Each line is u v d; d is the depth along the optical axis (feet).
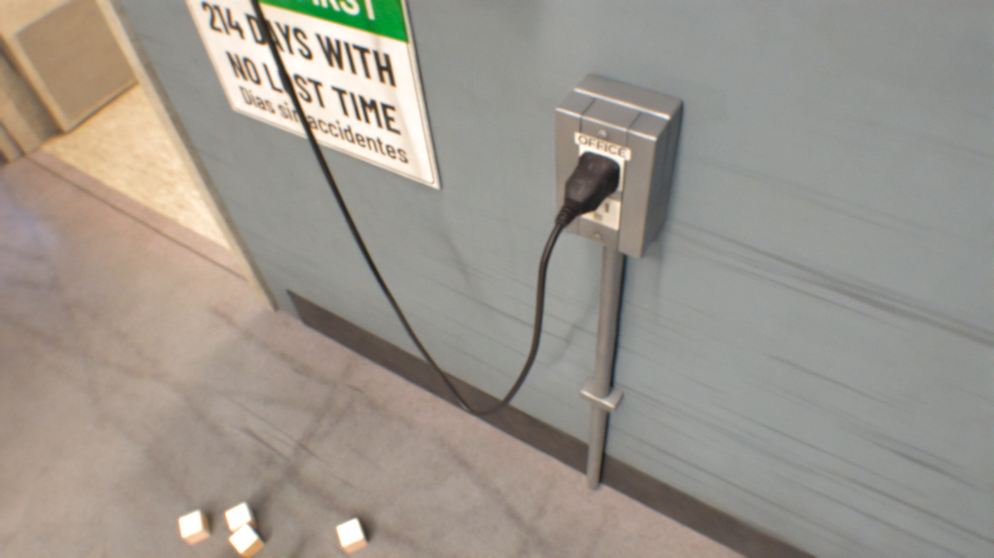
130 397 3.663
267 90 2.310
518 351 2.698
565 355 2.516
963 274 1.365
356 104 2.084
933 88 1.144
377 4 1.725
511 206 2.053
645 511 3.072
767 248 1.617
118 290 4.191
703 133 1.485
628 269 1.961
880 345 1.632
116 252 4.415
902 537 2.162
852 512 2.218
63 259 4.410
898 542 2.195
